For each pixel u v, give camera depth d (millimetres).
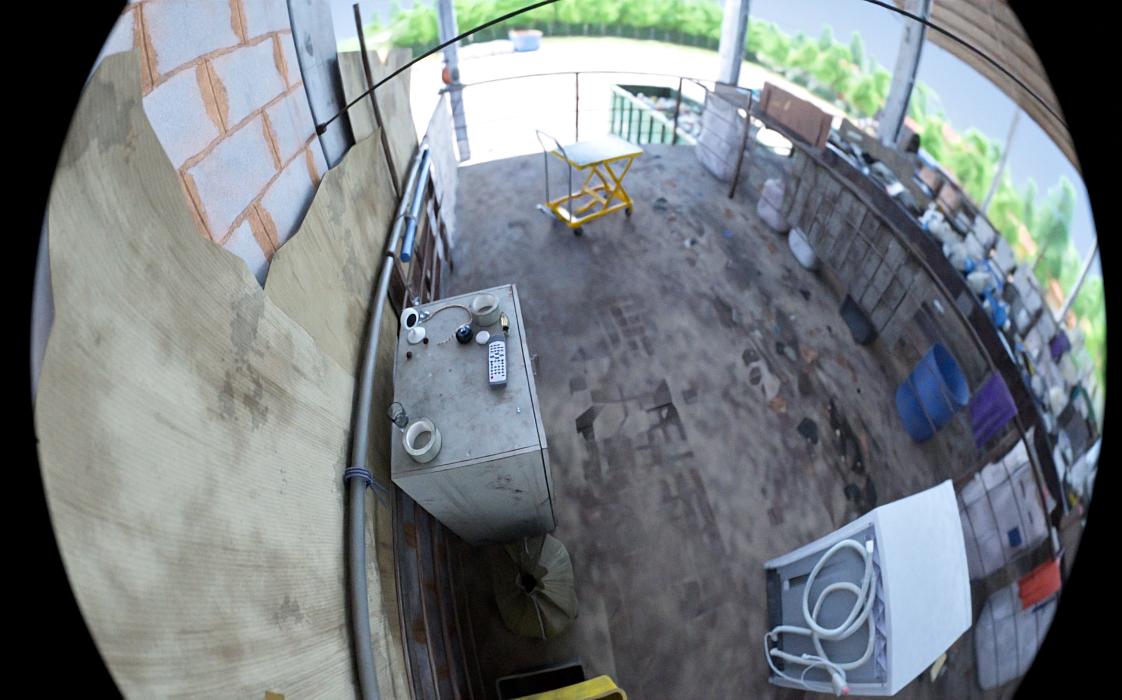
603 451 1826
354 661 463
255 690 185
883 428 1771
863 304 2034
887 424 1785
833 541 907
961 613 367
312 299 688
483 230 3068
